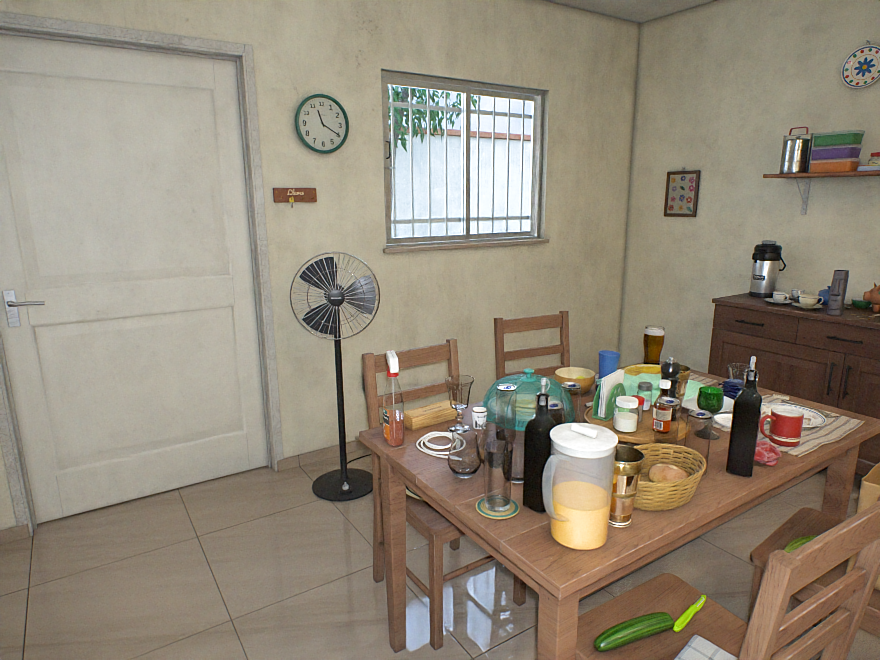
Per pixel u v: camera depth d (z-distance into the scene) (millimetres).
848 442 1630
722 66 3504
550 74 3597
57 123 2354
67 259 2461
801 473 1497
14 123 2279
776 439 1597
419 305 3385
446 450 1587
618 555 1117
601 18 3740
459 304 3544
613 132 3995
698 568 2253
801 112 3170
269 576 2224
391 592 1797
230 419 2980
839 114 3019
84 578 2220
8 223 2325
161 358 2741
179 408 2830
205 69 2610
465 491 1365
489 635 1916
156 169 2581
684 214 3828
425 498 1539
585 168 3913
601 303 4260
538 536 1182
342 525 2567
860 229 3007
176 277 2718
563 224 3899
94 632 1942
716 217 3661
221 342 2881
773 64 3259
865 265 3009
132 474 2764
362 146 3005
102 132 2444
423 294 3386
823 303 3063
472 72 3285
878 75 2843
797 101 3180
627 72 3961
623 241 4265
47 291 2440
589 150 3902
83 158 2425
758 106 3357
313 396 3120
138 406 2725
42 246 2404
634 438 1575
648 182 4049
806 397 2929
